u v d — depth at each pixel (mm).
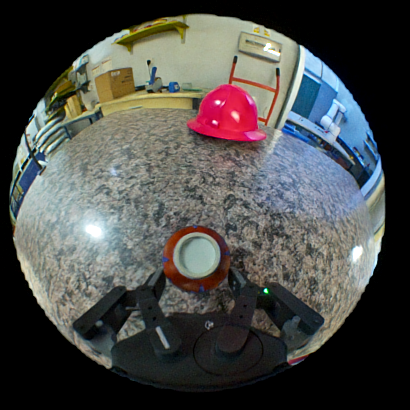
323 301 106
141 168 262
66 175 249
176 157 288
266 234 188
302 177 288
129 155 292
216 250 97
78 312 86
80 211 189
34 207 172
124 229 180
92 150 319
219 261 96
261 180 261
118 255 155
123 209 200
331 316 74
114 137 363
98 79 438
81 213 187
